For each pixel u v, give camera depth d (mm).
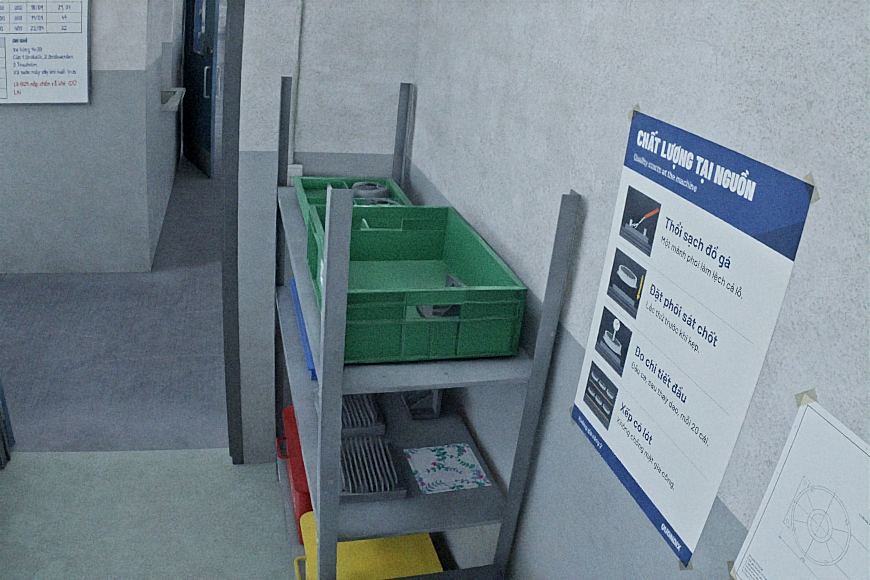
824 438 725
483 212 1782
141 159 4178
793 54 766
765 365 828
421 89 2332
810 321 755
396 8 2316
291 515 2438
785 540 773
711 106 923
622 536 1142
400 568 1924
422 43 2319
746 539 842
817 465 733
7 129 3824
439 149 2140
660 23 1028
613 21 1160
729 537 877
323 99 2366
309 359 1974
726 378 899
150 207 4480
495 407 1714
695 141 959
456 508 1540
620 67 1146
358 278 1703
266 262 2532
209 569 2265
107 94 3956
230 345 2615
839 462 701
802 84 756
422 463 1679
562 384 1369
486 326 1409
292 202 2229
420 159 2347
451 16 2016
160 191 5136
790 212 784
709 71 923
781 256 801
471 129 1861
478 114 1809
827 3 706
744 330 866
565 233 1271
